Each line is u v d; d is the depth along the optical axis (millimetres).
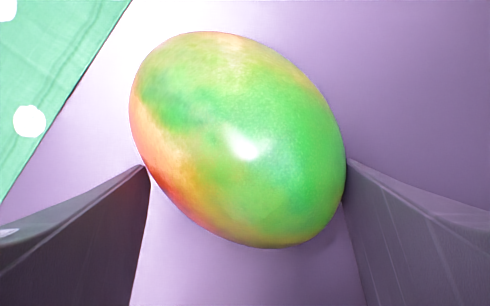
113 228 110
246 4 184
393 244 99
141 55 189
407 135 187
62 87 190
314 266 195
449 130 186
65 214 88
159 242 198
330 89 187
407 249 92
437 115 186
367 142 188
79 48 189
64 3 187
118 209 113
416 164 188
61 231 81
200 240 197
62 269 81
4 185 198
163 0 186
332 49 185
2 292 62
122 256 117
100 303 101
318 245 194
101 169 195
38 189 198
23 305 68
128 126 193
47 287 76
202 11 186
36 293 72
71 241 85
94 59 190
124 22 188
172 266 199
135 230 129
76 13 188
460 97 184
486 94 184
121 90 191
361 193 121
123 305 119
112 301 110
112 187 111
